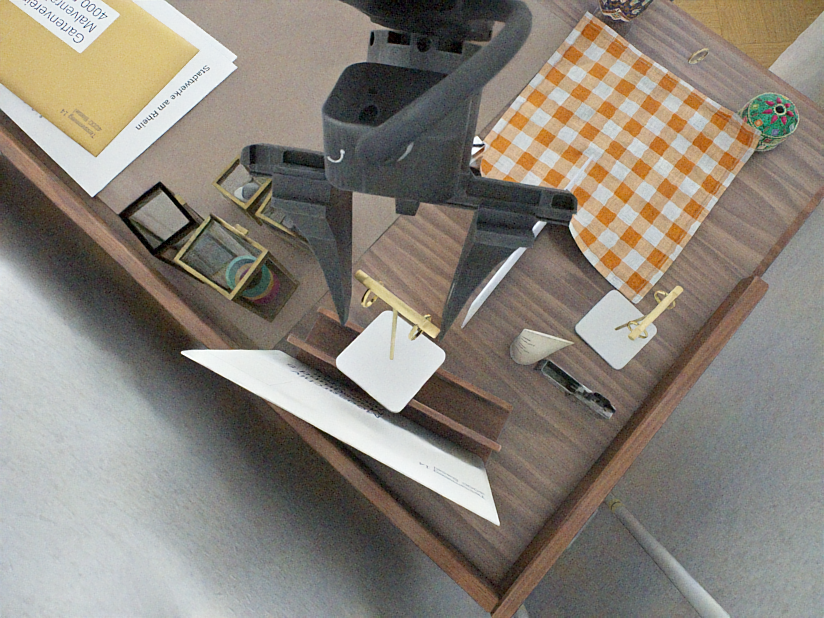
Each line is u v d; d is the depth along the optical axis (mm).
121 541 283
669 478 731
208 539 353
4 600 202
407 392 351
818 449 522
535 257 508
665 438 837
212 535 362
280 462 626
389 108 159
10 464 268
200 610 285
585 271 505
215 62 546
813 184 523
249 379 319
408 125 110
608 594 645
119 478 334
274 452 642
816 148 530
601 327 490
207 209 515
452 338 492
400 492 464
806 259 891
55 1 553
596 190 520
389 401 346
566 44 551
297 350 490
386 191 167
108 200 517
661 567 508
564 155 528
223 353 344
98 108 528
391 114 156
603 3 514
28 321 428
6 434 286
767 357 751
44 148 527
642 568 625
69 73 536
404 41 218
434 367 361
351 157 159
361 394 458
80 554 252
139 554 286
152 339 655
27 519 246
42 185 486
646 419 444
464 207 256
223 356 336
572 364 487
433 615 576
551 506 462
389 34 211
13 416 304
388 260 507
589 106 538
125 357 528
